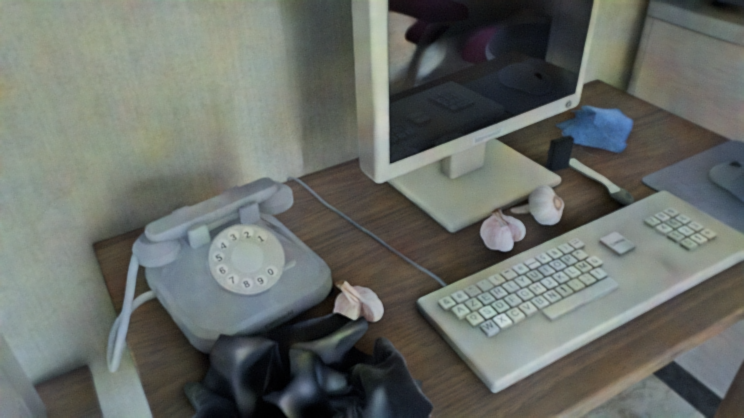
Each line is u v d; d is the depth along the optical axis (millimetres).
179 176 921
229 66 870
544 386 660
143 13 776
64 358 988
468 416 633
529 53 855
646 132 1082
